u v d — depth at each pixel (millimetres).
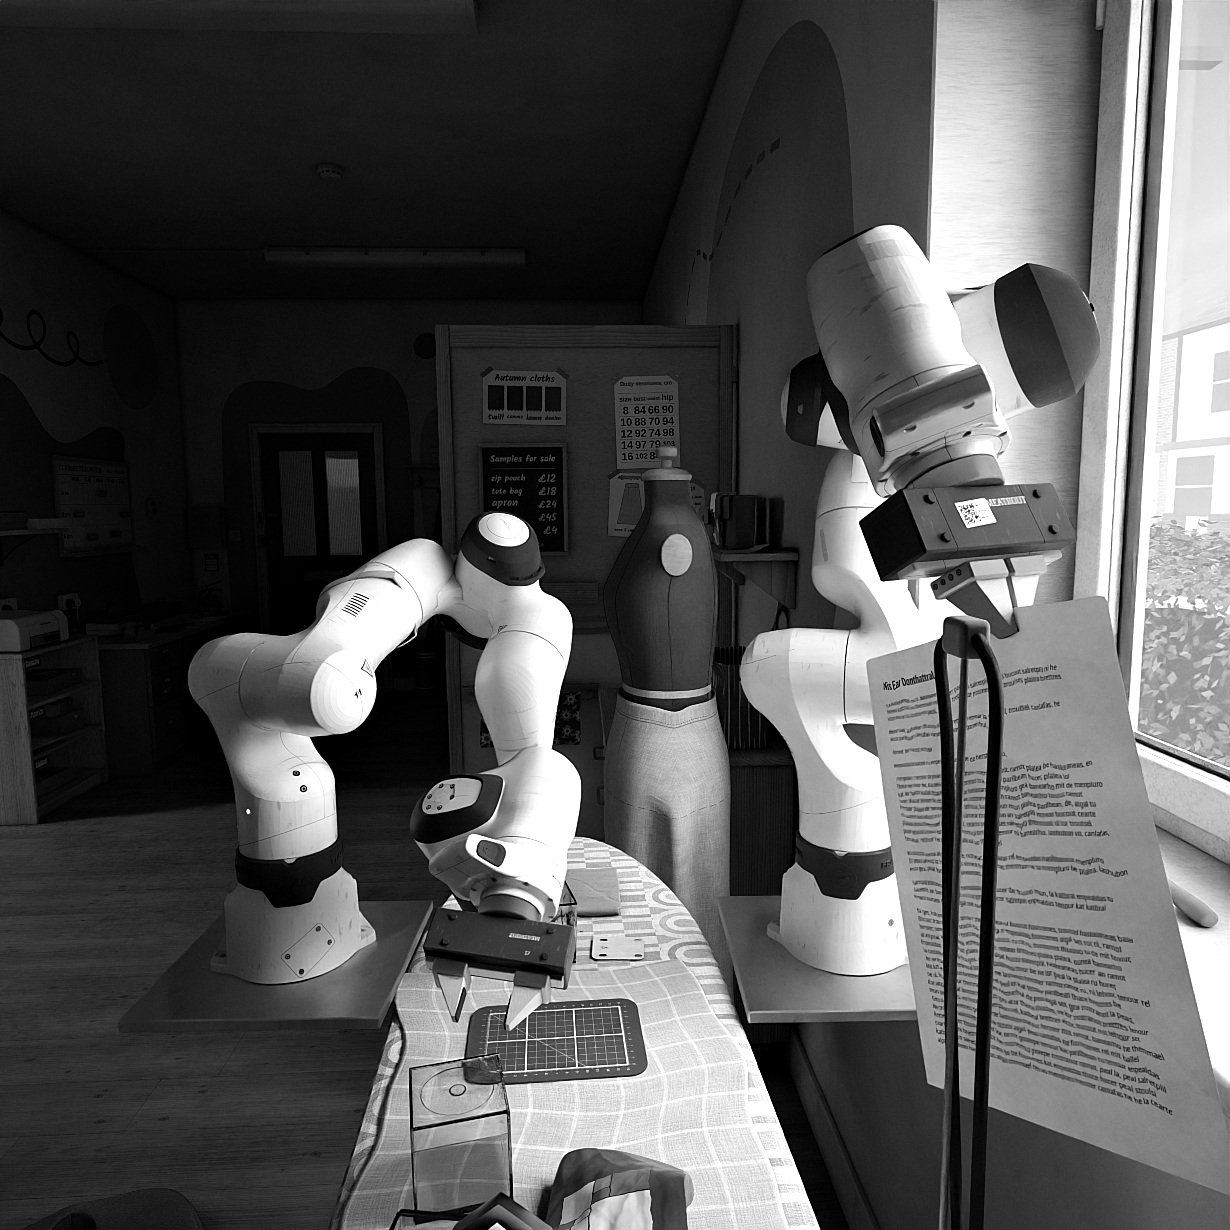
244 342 6495
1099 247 1278
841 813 989
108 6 2549
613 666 2951
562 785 912
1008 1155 1117
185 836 3883
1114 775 467
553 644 1112
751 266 2619
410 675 6856
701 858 1675
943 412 483
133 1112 2107
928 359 535
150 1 2541
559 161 3942
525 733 1075
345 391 6575
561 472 2849
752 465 2650
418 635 6822
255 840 985
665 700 1681
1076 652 484
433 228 4872
